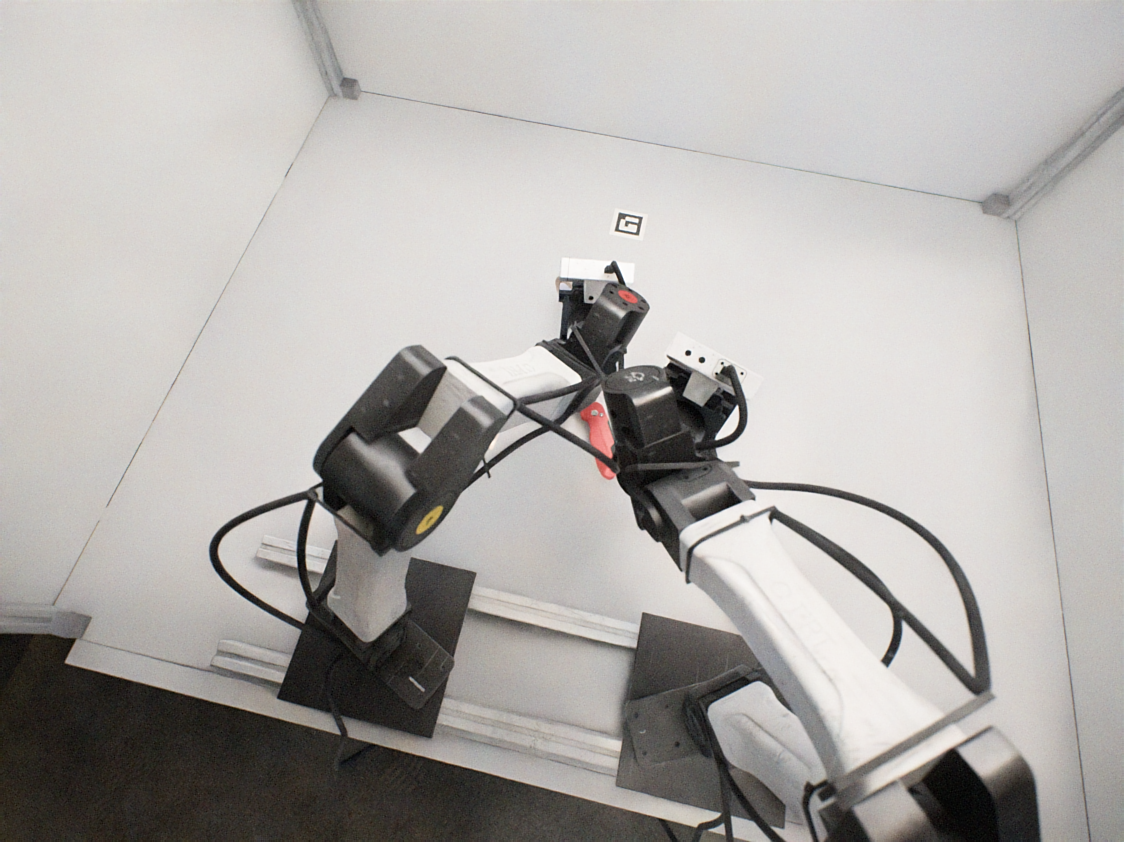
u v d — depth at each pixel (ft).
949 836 0.975
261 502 2.595
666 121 3.349
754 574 1.202
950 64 2.721
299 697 2.185
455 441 1.231
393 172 3.379
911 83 2.842
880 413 2.831
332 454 1.274
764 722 1.531
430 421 1.392
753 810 1.522
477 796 4.247
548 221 3.259
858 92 2.942
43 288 2.083
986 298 3.113
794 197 3.366
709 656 2.271
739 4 2.685
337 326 2.962
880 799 0.873
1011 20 2.502
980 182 3.259
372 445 1.281
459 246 3.178
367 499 1.248
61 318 2.175
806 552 2.557
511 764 2.224
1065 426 2.672
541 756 2.230
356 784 4.261
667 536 1.432
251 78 2.904
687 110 3.253
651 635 2.297
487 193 3.330
